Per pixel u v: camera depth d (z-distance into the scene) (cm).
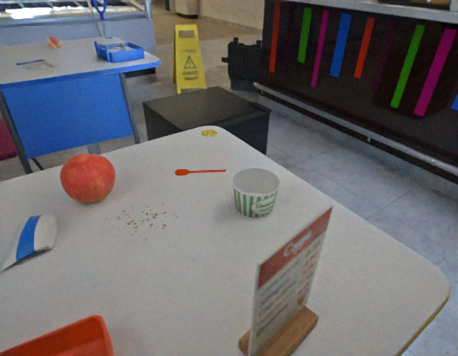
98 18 296.0
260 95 287.3
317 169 201.0
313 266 31.9
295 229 48.5
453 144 169.6
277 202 53.9
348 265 42.9
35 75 108.3
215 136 73.7
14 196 53.5
